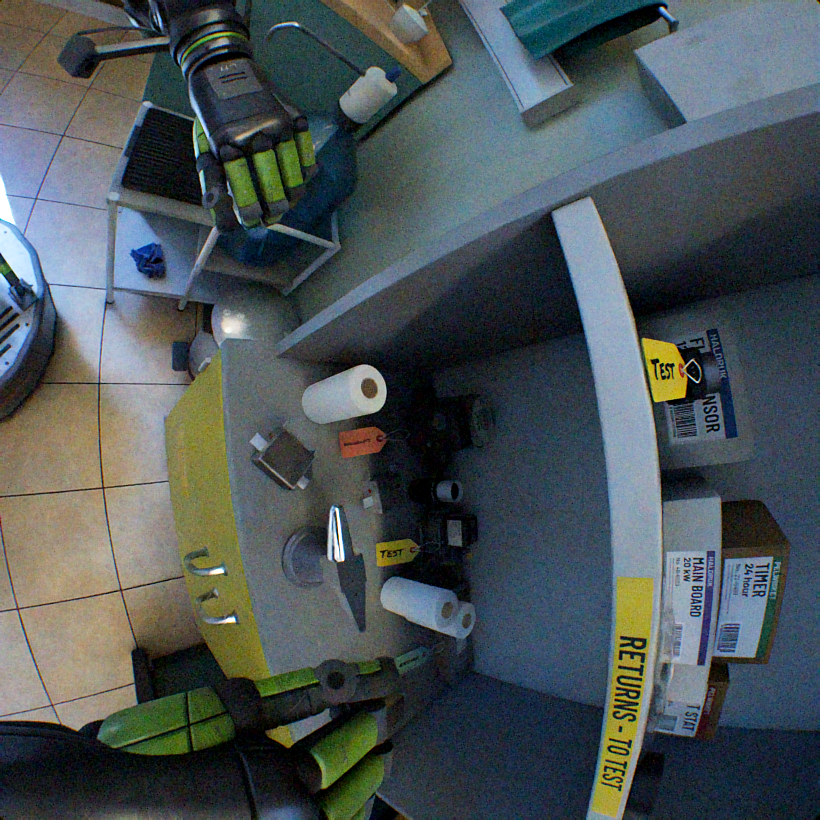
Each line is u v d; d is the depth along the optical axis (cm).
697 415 25.1
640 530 12.2
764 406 24.1
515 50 38.9
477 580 50.5
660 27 24.5
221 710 6.5
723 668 21.2
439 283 22.9
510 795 23.5
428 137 59.0
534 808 20.9
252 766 5.3
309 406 35.9
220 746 5.6
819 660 15.5
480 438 42.7
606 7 23.3
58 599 50.3
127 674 57.1
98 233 68.8
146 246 72.3
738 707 20.9
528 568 44.4
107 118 65.6
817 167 7.3
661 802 16.0
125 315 75.9
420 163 60.9
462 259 19.7
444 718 39.3
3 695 30.3
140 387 78.1
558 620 40.5
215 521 37.0
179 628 72.5
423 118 59.7
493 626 48.0
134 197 43.0
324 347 34.7
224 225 18.3
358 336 32.7
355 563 29.4
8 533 44.7
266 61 44.6
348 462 41.0
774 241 15.0
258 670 31.9
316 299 88.5
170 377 85.4
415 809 23.2
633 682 11.4
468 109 51.5
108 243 49.9
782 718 16.4
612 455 13.3
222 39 13.0
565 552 40.6
